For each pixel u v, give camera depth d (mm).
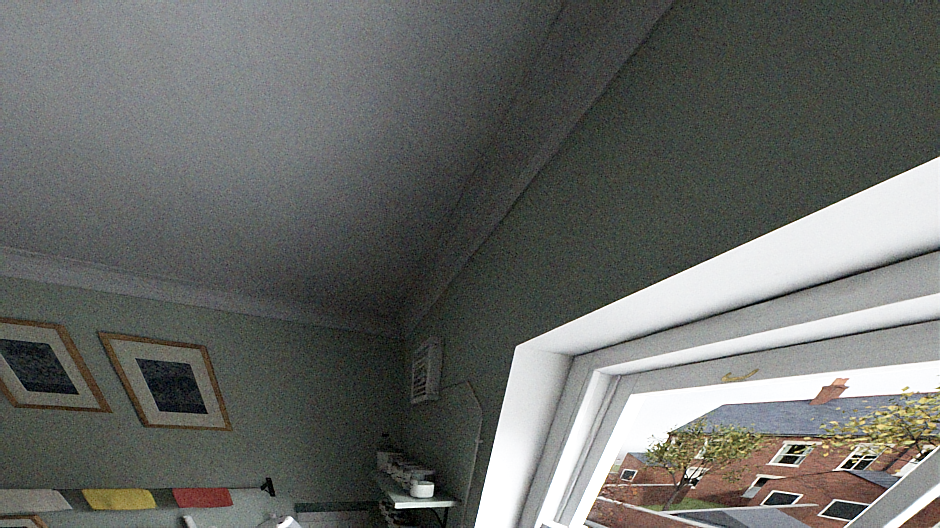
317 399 1169
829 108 171
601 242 316
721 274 249
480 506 662
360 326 1064
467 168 441
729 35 208
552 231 380
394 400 1257
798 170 184
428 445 988
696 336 342
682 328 354
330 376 1135
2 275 777
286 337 1026
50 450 1020
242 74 337
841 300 244
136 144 431
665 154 252
